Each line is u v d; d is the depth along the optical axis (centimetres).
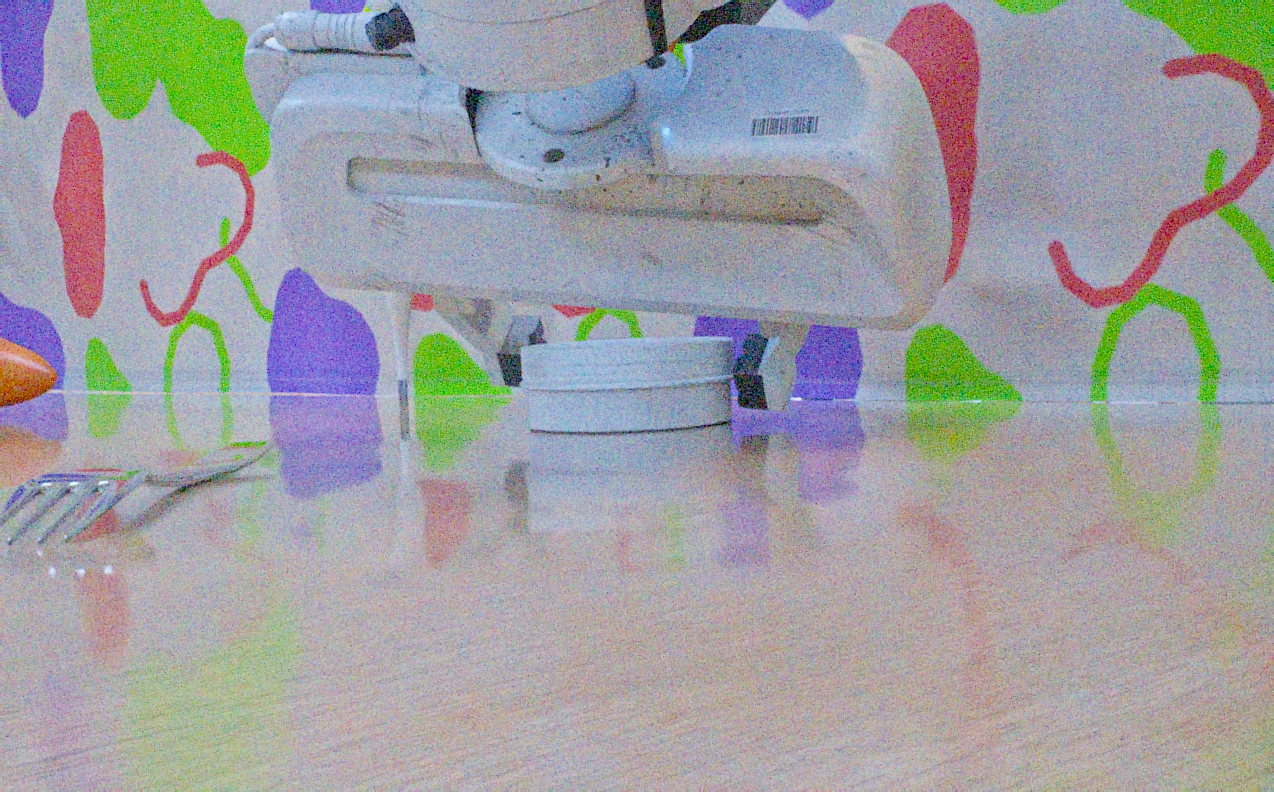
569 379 67.9
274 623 34.1
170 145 101.2
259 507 50.9
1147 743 23.5
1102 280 71.5
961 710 25.6
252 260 98.8
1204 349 69.7
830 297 64.4
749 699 26.7
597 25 57.6
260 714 27.1
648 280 66.0
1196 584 33.9
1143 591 33.5
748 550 40.0
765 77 62.1
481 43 58.0
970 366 74.5
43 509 47.2
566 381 68.0
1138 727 24.3
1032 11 72.6
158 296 102.2
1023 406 71.1
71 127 106.1
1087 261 71.8
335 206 67.6
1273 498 44.2
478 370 89.8
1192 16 69.4
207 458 60.4
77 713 27.7
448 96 64.0
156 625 34.4
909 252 62.0
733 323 81.8
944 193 64.6
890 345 76.4
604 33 57.8
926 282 63.1
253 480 57.5
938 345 75.2
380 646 31.6
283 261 97.3
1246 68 68.6
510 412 78.8
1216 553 37.1
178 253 101.3
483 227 66.5
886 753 23.6
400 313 82.4
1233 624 30.4
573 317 87.7
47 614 36.0
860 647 29.9
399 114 64.3
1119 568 35.9
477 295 68.6
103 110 104.0
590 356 67.6
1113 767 22.5
